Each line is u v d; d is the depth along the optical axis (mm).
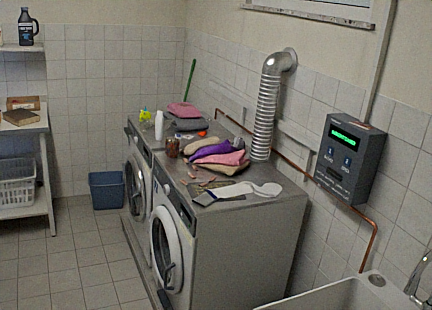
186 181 1696
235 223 1576
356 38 1414
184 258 1650
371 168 1352
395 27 1239
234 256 1661
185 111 2298
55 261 2477
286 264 1849
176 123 2279
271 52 1969
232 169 1772
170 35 3045
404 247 1286
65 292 2230
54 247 2609
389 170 1327
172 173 1756
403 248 1291
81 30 2736
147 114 2347
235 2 2266
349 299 1378
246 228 1617
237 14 2259
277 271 1842
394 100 1275
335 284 1312
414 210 1237
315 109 1681
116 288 2319
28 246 2581
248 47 2168
